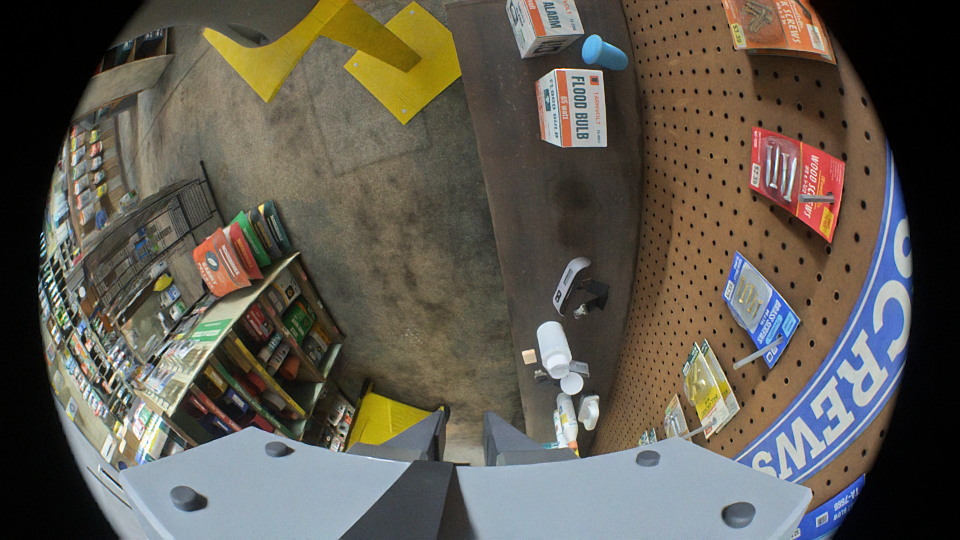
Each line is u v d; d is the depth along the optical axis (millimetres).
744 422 174
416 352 1972
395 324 1815
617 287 511
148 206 665
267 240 1257
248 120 992
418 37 845
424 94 1011
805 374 95
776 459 102
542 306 543
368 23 419
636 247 457
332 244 1471
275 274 1275
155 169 994
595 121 243
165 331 1603
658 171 331
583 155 372
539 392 721
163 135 854
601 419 819
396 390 2295
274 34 205
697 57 150
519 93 325
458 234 1428
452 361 2015
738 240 194
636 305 506
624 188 396
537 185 405
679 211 303
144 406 456
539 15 178
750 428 161
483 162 388
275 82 270
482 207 1339
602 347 613
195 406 641
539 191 411
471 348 1924
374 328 1847
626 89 301
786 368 123
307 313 1565
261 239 1239
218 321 969
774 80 70
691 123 217
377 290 1654
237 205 1294
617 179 389
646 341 469
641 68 265
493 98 331
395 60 745
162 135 850
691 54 156
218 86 806
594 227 441
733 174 177
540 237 457
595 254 471
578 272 458
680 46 165
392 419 1981
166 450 393
